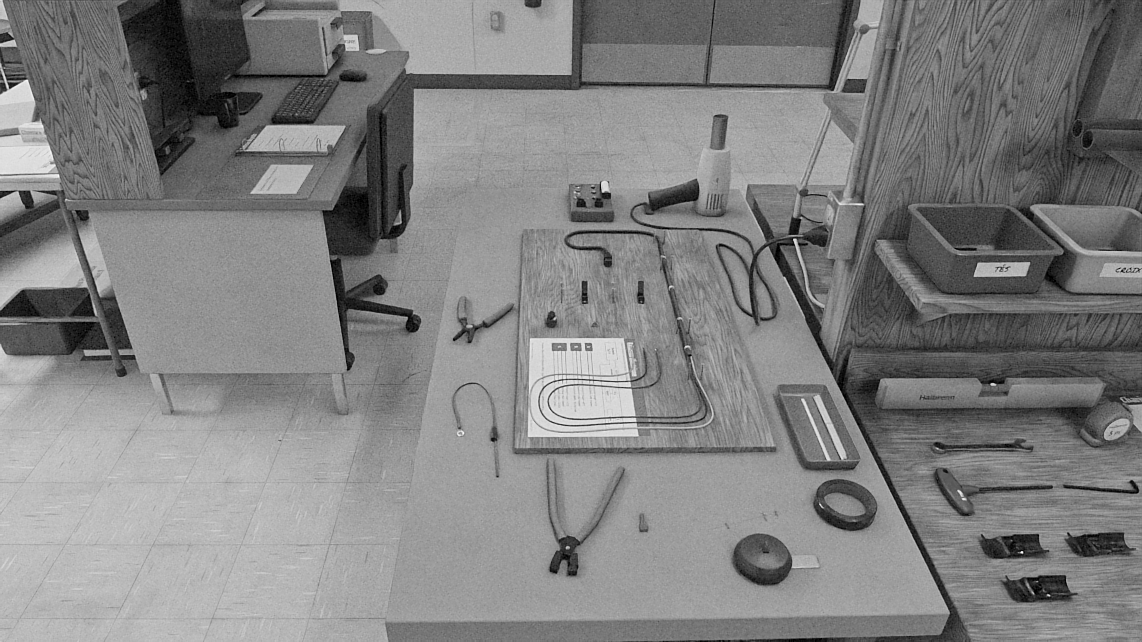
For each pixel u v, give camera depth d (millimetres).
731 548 1091
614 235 1836
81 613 1916
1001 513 1220
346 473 2336
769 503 1162
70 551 2072
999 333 1451
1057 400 1428
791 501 1166
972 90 1209
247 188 2187
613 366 1414
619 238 1824
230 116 2565
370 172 2416
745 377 1395
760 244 1839
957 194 1301
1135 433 1381
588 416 1300
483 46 5250
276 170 2292
